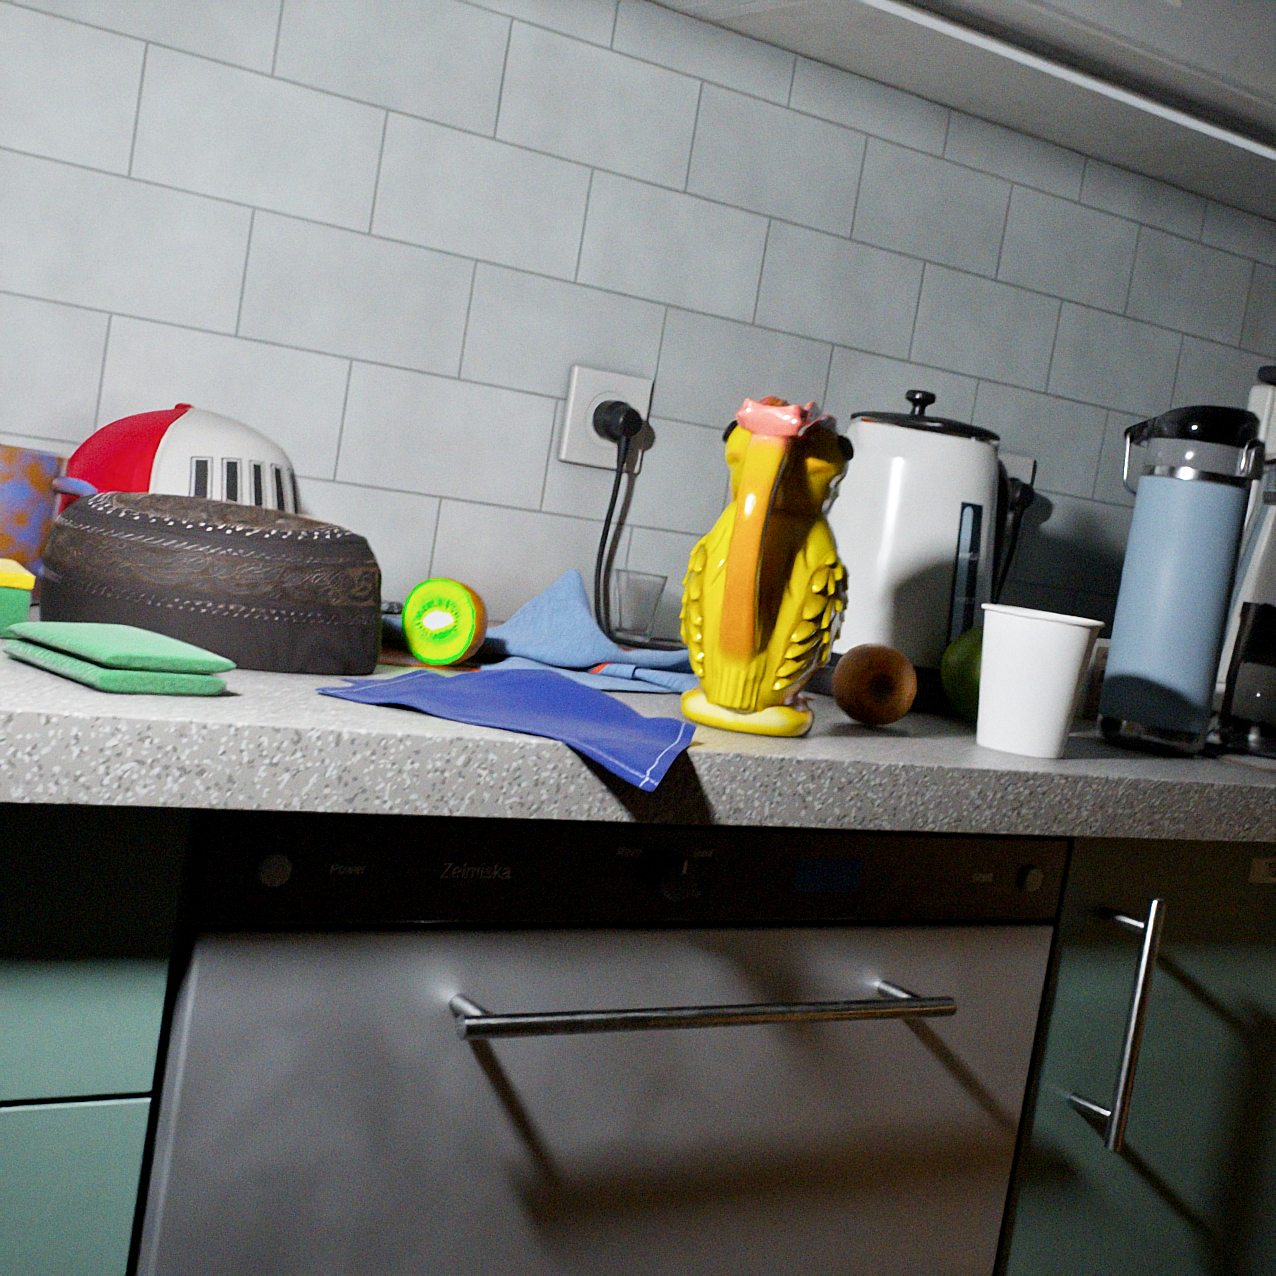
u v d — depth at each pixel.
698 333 1.690
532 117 1.560
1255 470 1.348
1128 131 1.802
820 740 1.109
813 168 1.737
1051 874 1.200
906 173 1.802
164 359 1.412
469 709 0.975
